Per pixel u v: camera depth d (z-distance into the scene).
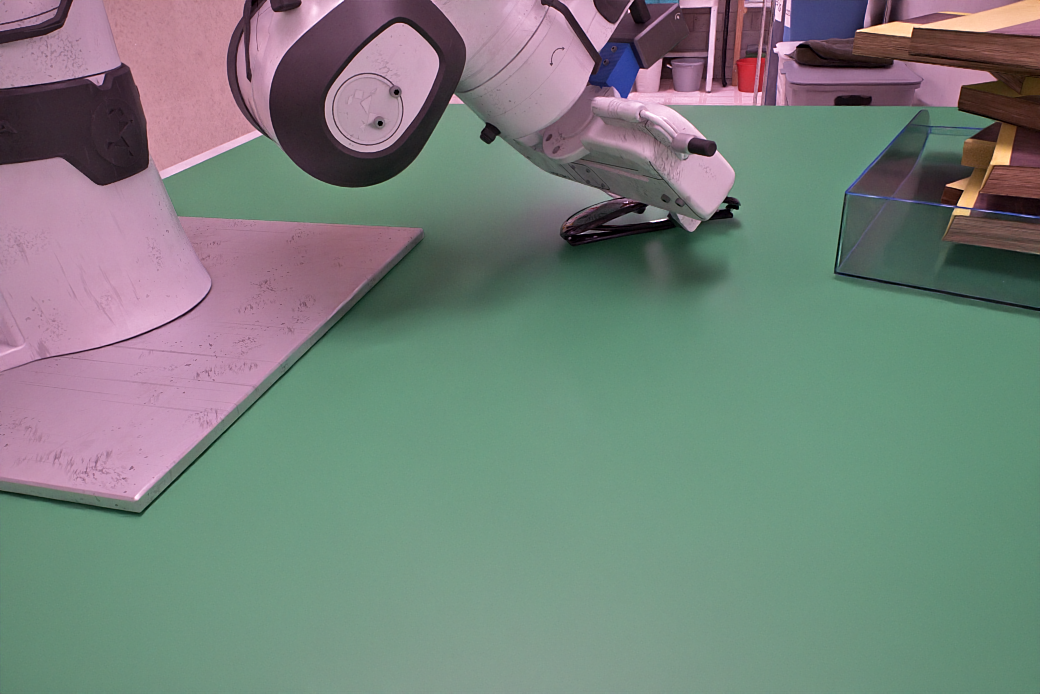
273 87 0.390
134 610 0.273
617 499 0.313
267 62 0.398
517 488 0.322
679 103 4.841
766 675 0.238
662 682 0.237
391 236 0.574
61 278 0.419
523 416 0.370
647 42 0.495
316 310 0.466
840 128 0.834
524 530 0.300
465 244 0.577
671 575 0.276
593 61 0.459
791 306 0.460
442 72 0.404
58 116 0.392
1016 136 0.498
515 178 0.723
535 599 0.269
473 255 0.557
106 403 0.381
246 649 0.255
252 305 0.476
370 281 0.507
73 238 0.417
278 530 0.306
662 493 0.315
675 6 0.497
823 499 0.308
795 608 0.260
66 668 0.252
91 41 0.404
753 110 0.931
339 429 0.367
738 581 0.272
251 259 0.546
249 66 0.434
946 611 0.256
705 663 0.242
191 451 0.346
